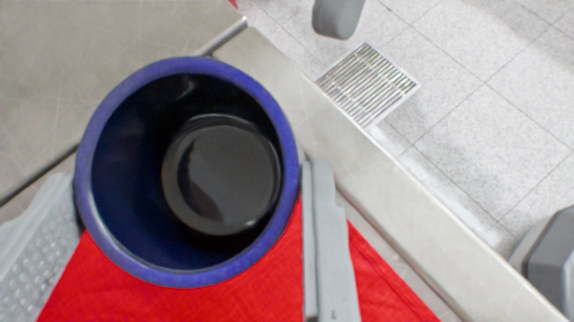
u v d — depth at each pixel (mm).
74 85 335
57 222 147
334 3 139
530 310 236
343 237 120
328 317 99
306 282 109
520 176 1134
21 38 361
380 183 274
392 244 261
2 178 310
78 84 335
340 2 138
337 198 278
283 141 147
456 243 255
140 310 265
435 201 266
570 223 867
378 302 250
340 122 294
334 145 288
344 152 286
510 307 238
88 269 279
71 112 325
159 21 349
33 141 319
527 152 1156
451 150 1184
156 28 347
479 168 1155
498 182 1135
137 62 336
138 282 272
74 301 272
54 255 144
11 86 342
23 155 316
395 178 274
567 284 795
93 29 355
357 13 151
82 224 163
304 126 297
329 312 100
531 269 864
